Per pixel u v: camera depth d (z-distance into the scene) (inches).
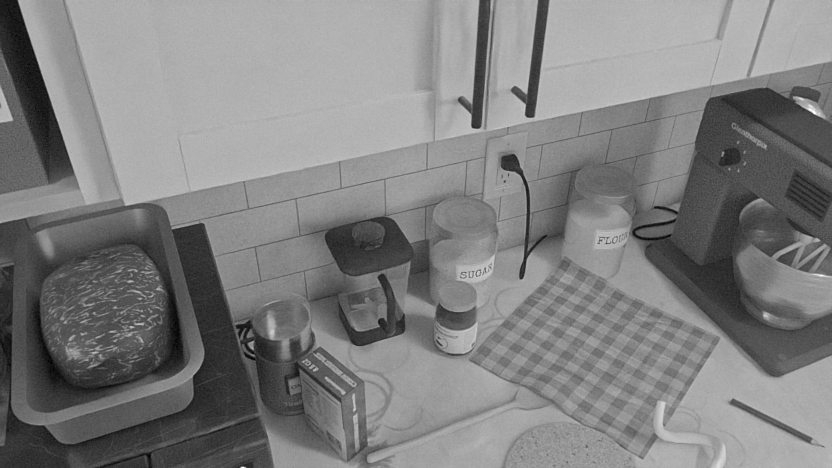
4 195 24.90
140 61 22.67
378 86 27.11
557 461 38.78
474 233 44.55
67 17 21.76
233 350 30.36
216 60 23.99
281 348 38.03
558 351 45.83
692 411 42.10
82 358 26.91
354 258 42.21
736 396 43.03
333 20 24.84
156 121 24.06
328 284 49.04
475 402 42.51
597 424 41.22
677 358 45.41
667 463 39.19
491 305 49.32
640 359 45.31
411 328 47.44
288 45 24.71
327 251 47.28
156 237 34.77
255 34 24.01
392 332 43.42
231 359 29.95
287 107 26.09
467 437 40.49
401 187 46.63
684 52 32.08
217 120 25.28
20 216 24.90
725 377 44.25
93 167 24.91
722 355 45.75
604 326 47.69
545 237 55.11
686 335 47.07
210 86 24.44
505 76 28.85
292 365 38.76
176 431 26.96
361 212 46.50
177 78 23.81
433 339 46.65
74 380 27.56
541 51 26.80
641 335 47.03
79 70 22.82
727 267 50.83
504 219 52.29
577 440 39.90
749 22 32.62
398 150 44.78
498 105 29.57
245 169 26.55
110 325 27.48
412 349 45.91
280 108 26.00
